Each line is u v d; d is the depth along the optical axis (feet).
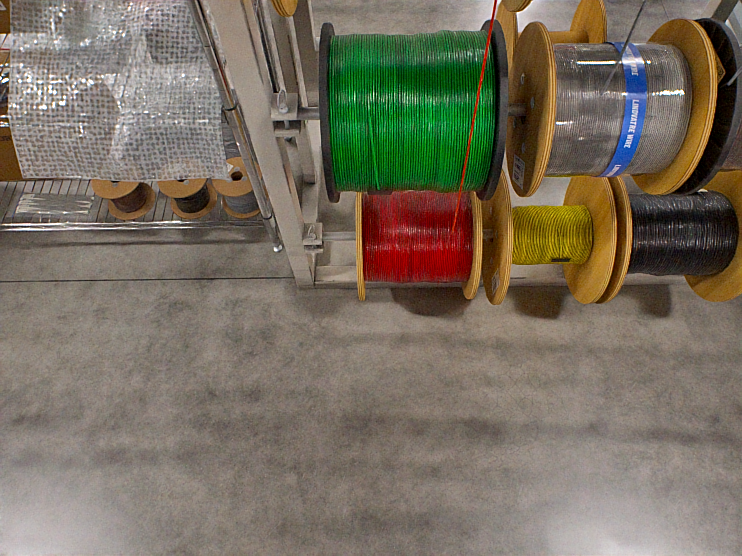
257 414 4.538
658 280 4.949
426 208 4.116
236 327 4.908
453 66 2.804
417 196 4.218
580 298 4.473
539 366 4.684
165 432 4.483
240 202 4.648
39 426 4.526
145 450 4.418
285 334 4.867
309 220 5.236
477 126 2.825
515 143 3.434
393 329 4.870
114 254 5.292
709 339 4.769
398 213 4.094
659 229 4.082
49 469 4.364
